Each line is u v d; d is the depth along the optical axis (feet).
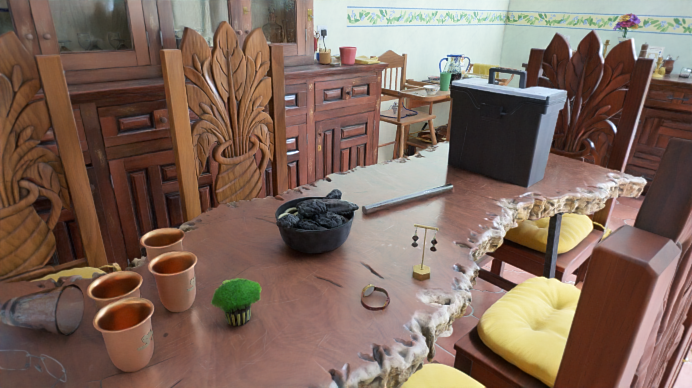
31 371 2.196
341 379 2.218
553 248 4.868
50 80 3.966
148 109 6.138
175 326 2.528
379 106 9.345
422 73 12.017
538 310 4.055
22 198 4.152
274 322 2.583
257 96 5.528
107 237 6.148
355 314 2.670
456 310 2.822
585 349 1.083
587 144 5.925
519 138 4.512
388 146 12.002
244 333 2.490
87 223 4.566
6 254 4.195
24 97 3.906
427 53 11.896
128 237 6.516
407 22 10.992
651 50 11.287
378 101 9.276
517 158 4.598
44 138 5.404
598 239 5.919
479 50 13.533
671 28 11.004
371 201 4.213
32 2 5.282
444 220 3.880
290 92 7.671
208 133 5.221
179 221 6.938
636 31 11.557
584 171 5.168
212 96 5.089
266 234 3.559
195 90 4.924
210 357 2.316
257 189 5.956
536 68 6.126
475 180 4.801
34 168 4.126
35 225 4.281
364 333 2.517
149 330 2.191
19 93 3.862
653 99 10.396
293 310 2.688
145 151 6.307
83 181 4.414
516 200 4.331
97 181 5.829
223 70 5.090
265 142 5.811
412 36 11.282
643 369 1.522
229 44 5.057
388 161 5.364
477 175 4.947
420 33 11.454
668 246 1.011
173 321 2.567
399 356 2.381
